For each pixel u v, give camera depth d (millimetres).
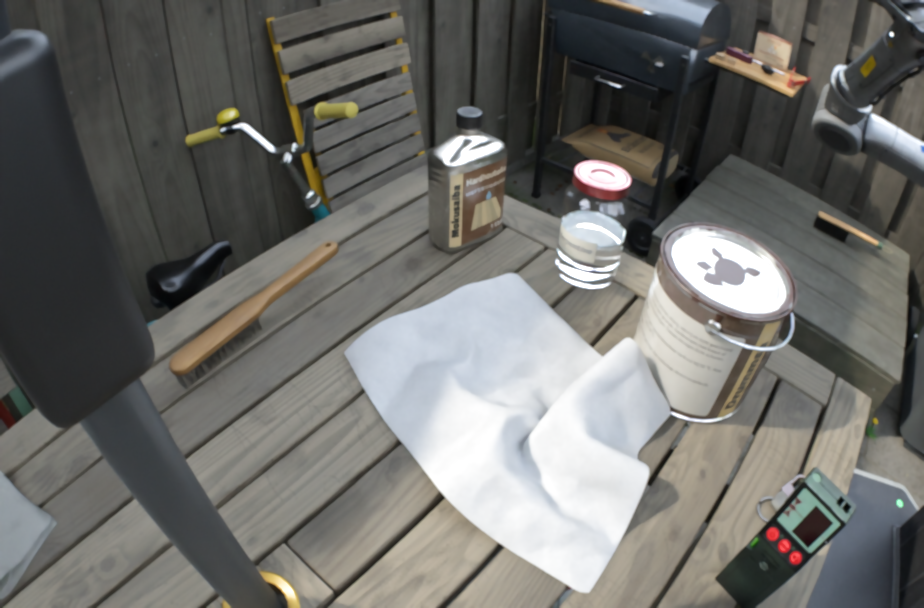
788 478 519
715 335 490
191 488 287
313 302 709
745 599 418
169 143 1171
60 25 793
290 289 725
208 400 599
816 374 620
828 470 521
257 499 517
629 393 546
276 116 1371
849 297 1461
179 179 1247
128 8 892
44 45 117
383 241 794
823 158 1841
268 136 1387
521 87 2121
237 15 1108
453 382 576
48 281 157
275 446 559
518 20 1875
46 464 528
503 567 472
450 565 474
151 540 478
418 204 860
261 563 471
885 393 1272
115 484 518
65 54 842
